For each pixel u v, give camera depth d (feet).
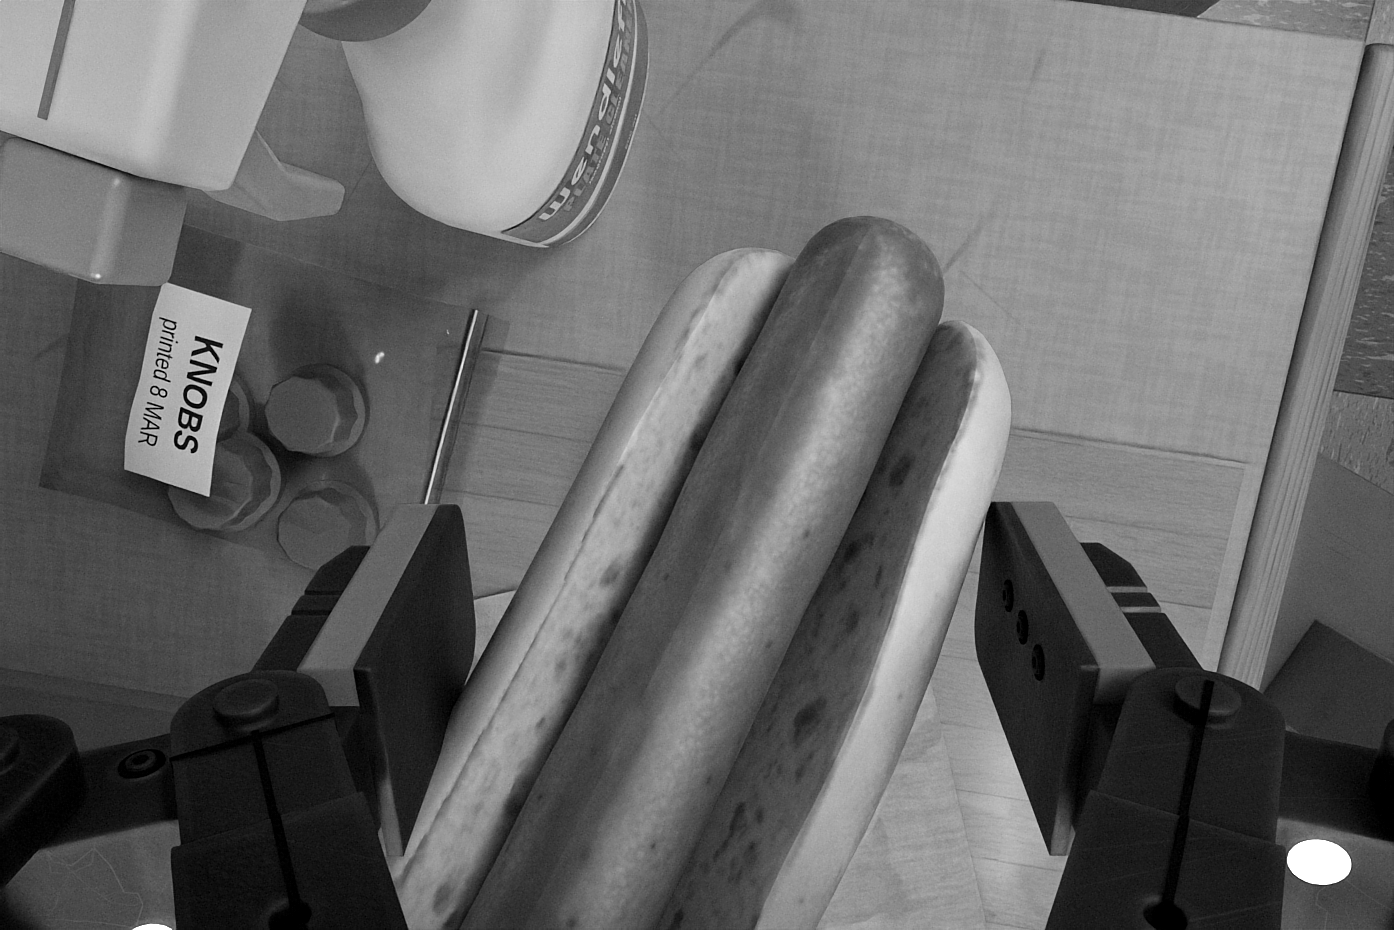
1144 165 1.084
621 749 0.375
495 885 0.373
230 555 1.220
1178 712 0.295
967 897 1.221
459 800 0.391
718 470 0.399
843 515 0.407
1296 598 3.590
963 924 1.227
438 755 0.399
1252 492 1.133
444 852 0.389
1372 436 3.525
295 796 0.269
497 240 1.140
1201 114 1.073
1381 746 0.286
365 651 0.331
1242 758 0.278
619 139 1.022
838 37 1.083
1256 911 0.212
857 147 1.100
